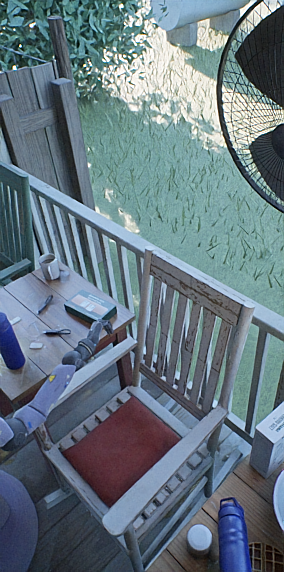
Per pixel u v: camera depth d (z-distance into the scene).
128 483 1.524
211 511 1.157
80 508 1.934
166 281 1.495
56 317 1.839
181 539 1.110
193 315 1.463
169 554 1.087
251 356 2.548
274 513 1.149
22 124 2.440
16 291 1.974
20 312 1.870
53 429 2.227
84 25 5.226
